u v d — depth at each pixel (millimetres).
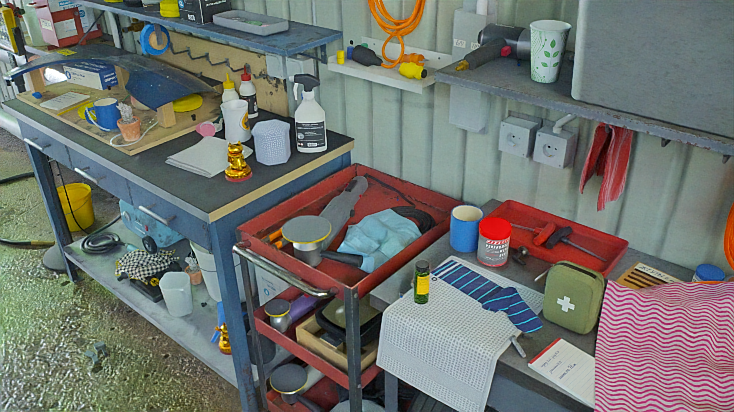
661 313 1237
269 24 1931
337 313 1698
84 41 2667
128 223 2807
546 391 1161
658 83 1027
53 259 2982
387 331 1354
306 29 1885
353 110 1978
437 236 1680
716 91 971
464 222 1477
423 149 1853
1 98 4216
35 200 3539
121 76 2393
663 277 1416
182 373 2355
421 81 1604
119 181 1996
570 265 1238
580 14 1068
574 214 1610
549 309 1277
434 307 1345
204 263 2323
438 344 1285
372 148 2010
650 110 1057
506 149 1593
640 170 1431
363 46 1712
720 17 919
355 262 1527
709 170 1326
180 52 2388
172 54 2507
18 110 2321
